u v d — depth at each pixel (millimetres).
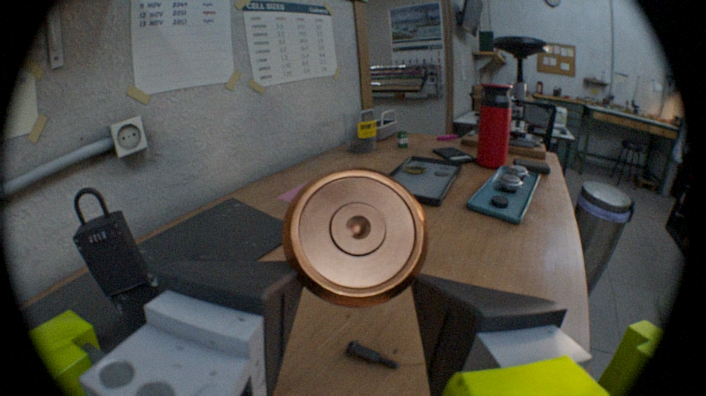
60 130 232
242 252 320
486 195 404
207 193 488
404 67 1721
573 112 2323
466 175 499
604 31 1826
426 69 1664
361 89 822
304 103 650
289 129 630
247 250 324
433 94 1676
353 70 777
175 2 325
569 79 2474
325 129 736
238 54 468
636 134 2010
